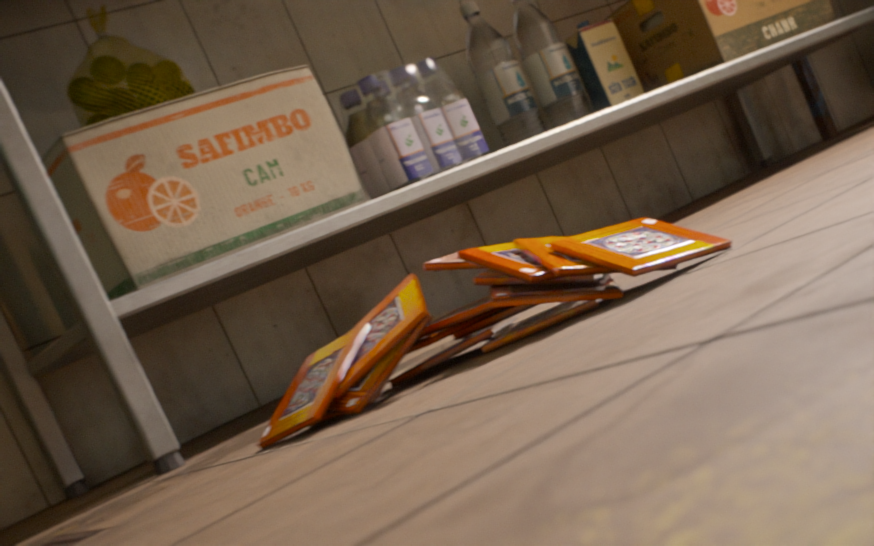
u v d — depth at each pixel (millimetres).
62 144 1550
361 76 2317
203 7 2158
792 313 562
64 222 1423
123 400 1439
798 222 1025
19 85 1957
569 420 543
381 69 2344
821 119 2814
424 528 448
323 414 1071
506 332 1116
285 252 1596
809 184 1482
